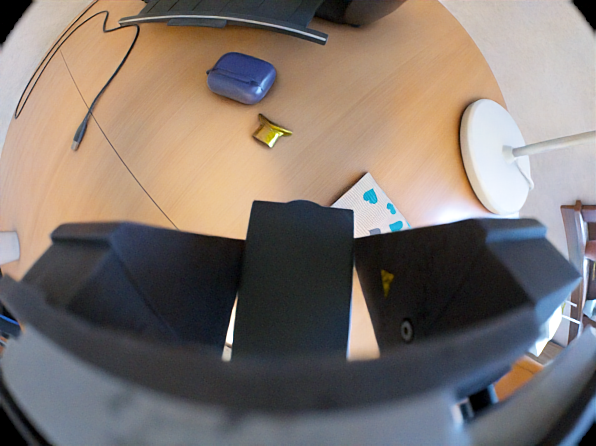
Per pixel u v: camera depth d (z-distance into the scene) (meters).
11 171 0.138
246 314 0.092
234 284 0.094
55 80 0.142
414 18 0.193
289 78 0.187
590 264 0.323
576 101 0.155
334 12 0.164
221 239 0.080
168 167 0.182
